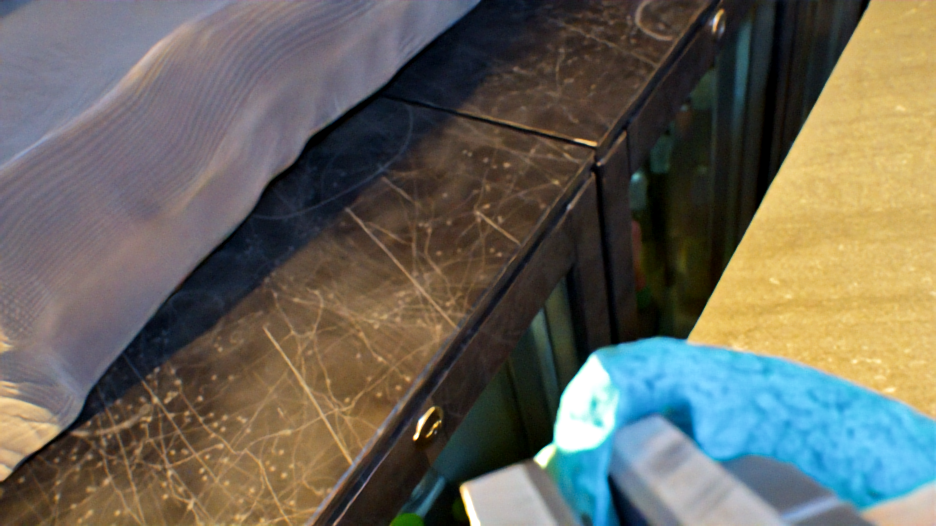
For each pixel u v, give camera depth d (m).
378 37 0.567
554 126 0.554
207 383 0.454
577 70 0.594
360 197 0.541
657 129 0.616
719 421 0.065
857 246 0.439
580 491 0.059
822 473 0.063
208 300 0.500
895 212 0.450
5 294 0.394
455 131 0.571
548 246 0.512
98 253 0.434
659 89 0.594
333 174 0.564
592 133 0.542
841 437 0.063
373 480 0.417
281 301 0.488
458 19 0.663
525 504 0.059
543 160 0.532
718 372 0.065
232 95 0.470
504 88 0.596
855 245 0.440
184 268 0.499
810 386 0.065
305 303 0.483
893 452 0.062
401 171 0.552
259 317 0.482
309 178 0.565
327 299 0.482
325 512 0.391
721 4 0.655
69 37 0.555
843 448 0.063
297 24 0.494
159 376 0.464
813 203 0.466
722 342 0.413
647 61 0.586
